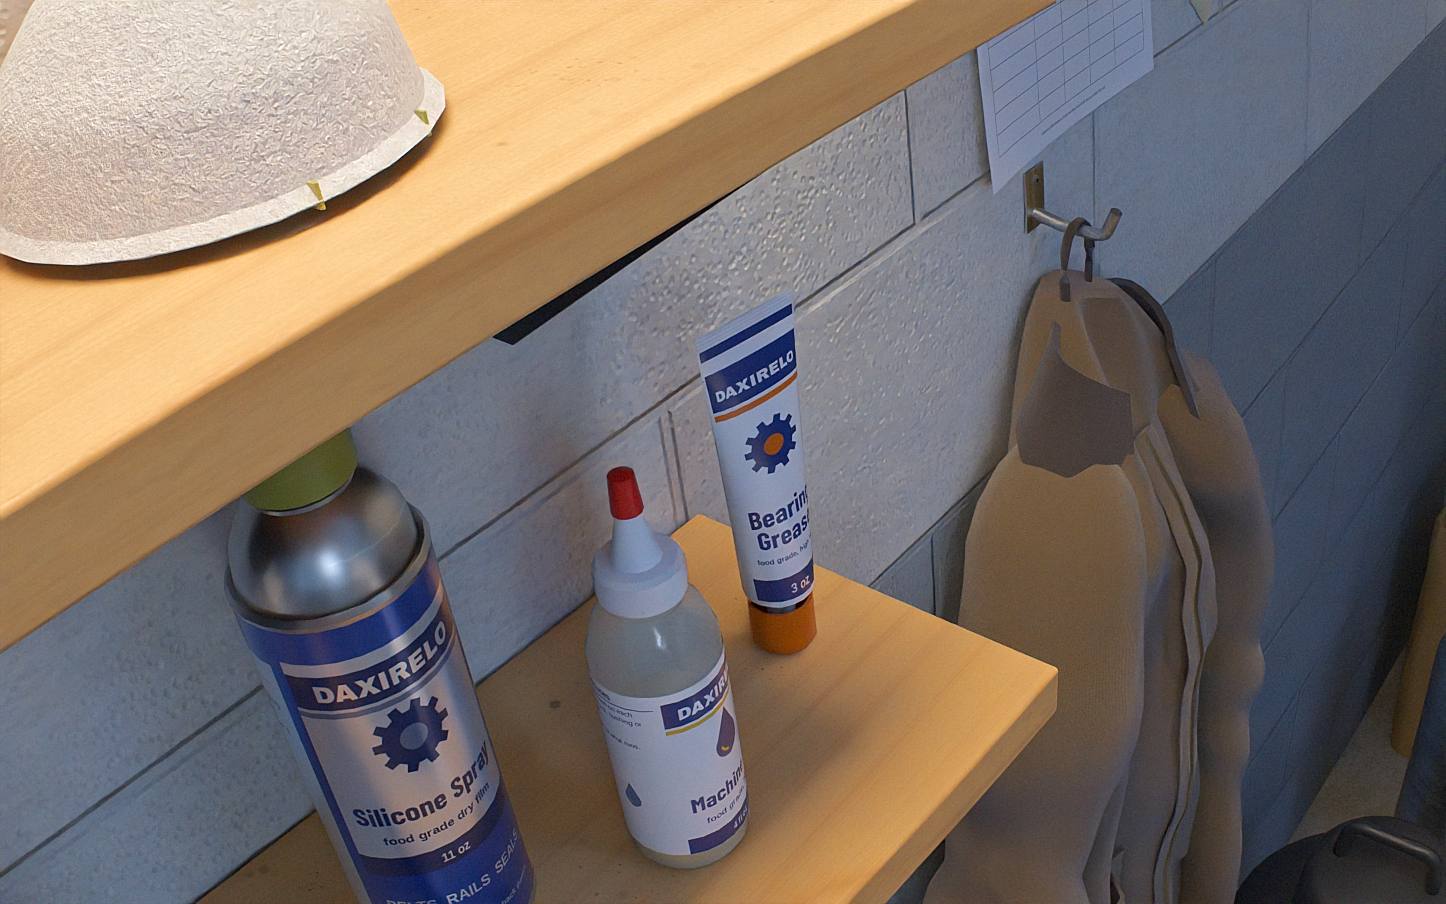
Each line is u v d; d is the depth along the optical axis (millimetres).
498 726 604
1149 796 1040
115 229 295
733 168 350
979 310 874
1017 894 942
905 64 392
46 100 293
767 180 688
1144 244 1035
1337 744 2177
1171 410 934
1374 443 1774
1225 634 1104
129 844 506
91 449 241
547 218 308
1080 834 931
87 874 494
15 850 467
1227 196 1139
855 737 577
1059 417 870
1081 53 882
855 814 543
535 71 369
